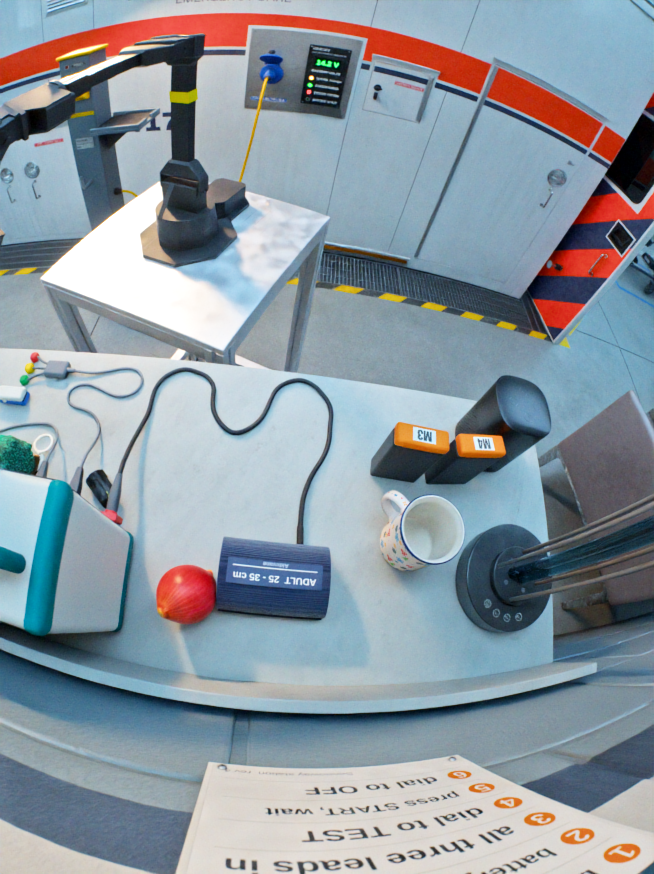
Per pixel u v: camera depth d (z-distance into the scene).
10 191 1.460
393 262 2.065
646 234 1.203
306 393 0.603
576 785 0.121
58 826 0.074
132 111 0.993
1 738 0.128
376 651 0.455
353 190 1.674
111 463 0.507
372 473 0.551
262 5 0.803
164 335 0.651
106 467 0.503
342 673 0.437
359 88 1.169
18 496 0.259
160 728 0.247
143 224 0.742
